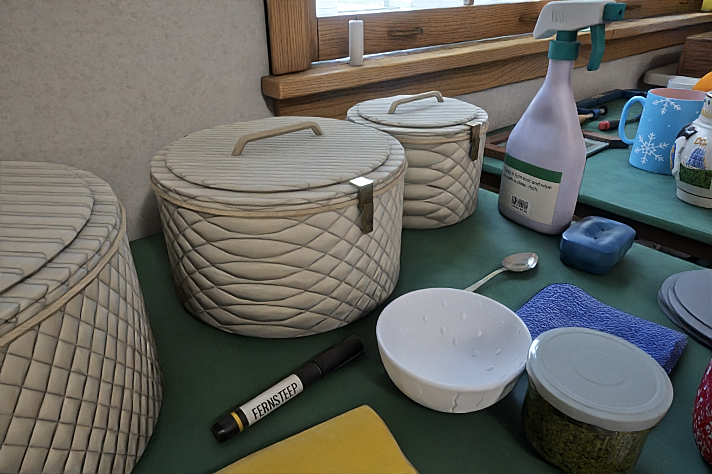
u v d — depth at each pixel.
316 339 0.448
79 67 0.530
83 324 0.266
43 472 0.257
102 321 0.282
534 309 0.454
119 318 0.302
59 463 0.264
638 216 0.681
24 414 0.240
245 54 0.647
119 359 0.302
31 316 0.233
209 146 0.476
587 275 0.538
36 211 0.301
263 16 0.644
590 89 1.318
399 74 0.773
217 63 0.627
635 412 0.280
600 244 0.529
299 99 0.711
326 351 0.434
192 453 0.343
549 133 0.576
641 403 0.287
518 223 0.645
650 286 0.519
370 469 0.322
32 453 0.248
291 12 0.654
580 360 0.318
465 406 0.343
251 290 0.418
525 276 0.538
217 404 0.381
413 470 0.326
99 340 0.281
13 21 0.479
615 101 1.251
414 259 0.571
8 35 0.481
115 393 0.300
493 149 0.873
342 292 0.438
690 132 0.666
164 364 0.421
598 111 1.093
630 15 1.377
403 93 0.845
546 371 0.309
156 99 0.594
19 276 0.241
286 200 0.379
